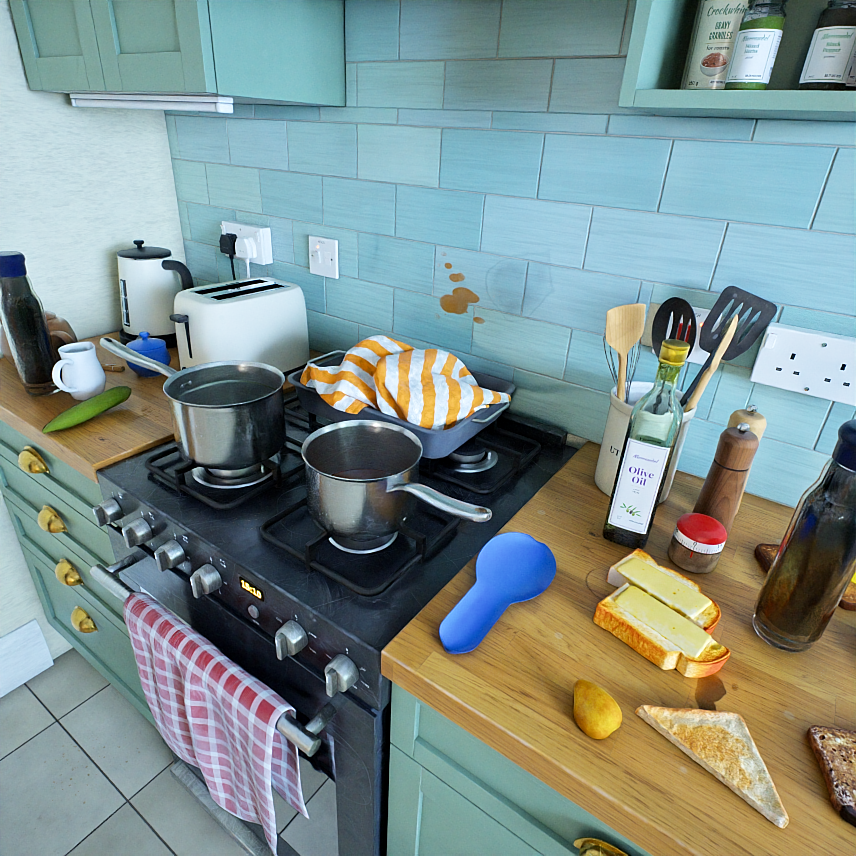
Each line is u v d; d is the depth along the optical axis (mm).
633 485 745
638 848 517
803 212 757
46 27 1078
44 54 1113
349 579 721
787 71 714
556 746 526
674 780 503
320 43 1024
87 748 1415
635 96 653
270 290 1189
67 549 1219
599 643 636
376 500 700
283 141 1237
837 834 469
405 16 979
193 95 988
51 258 1323
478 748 619
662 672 605
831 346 764
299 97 1022
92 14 975
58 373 1038
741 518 866
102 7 953
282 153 1251
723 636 654
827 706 578
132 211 1441
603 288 947
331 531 727
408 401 876
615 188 881
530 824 600
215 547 764
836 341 759
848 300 762
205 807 1132
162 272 1336
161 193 1487
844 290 761
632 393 914
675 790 495
